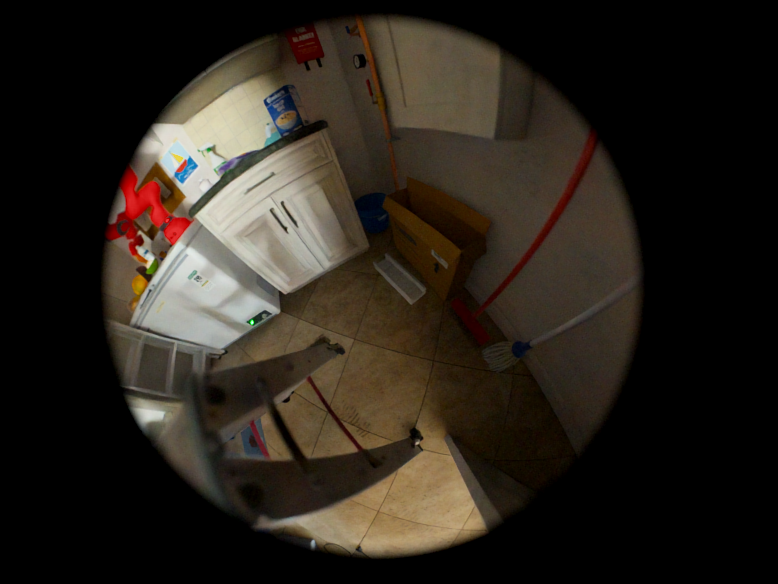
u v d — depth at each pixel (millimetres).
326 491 117
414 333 823
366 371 774
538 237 264
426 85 213
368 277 1088
